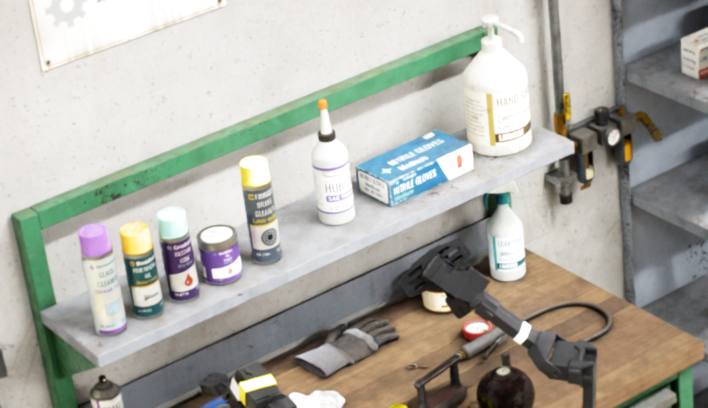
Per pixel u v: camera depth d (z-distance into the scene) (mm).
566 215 5081
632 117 5002
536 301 4683
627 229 5201
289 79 4396
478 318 4643
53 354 4197
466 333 4552
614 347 4470
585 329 4550
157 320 4051
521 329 3769
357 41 4477
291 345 4663
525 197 4969
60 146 4096
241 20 4264
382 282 4745
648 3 4987
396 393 4399
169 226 4016
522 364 4449
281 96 4399
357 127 4561
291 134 4452
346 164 4281
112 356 3974
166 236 4030
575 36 4886
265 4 4289
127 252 3990
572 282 4742
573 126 4971
